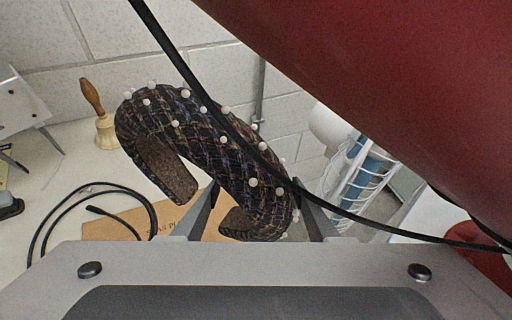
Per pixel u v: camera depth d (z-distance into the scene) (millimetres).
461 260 84
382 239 863
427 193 540
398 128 66
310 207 146
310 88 77
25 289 70
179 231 119
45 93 594
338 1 50
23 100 415
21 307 65
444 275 77
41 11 489
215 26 630
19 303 66
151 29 88
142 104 179
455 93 50
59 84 592
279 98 885
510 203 63
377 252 87
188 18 595
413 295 52
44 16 496
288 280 74
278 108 918
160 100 175
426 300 51
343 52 57
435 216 507
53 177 552
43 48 532
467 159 60
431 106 55
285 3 56
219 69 718
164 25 586
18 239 466
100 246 89
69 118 657
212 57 685
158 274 76
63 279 74
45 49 534
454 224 498
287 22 60
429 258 84
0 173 550
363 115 70
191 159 172
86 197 518
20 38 506
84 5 507
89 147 608
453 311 64
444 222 499
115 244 90
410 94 56
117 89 651
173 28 598
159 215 504
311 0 53
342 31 54
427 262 82
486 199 68
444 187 78
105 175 561
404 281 74
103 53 580
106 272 77
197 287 56
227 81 756
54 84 588
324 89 72
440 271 78
